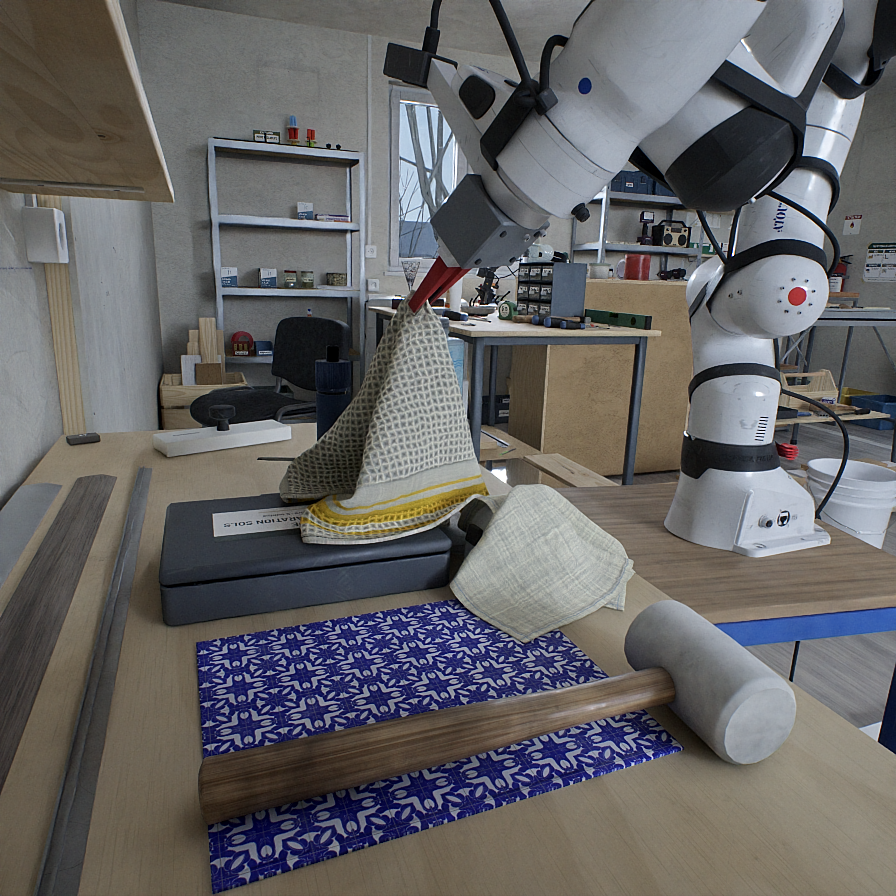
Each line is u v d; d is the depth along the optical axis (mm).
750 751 361
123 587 548
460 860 304
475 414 2089
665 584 770
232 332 4382
